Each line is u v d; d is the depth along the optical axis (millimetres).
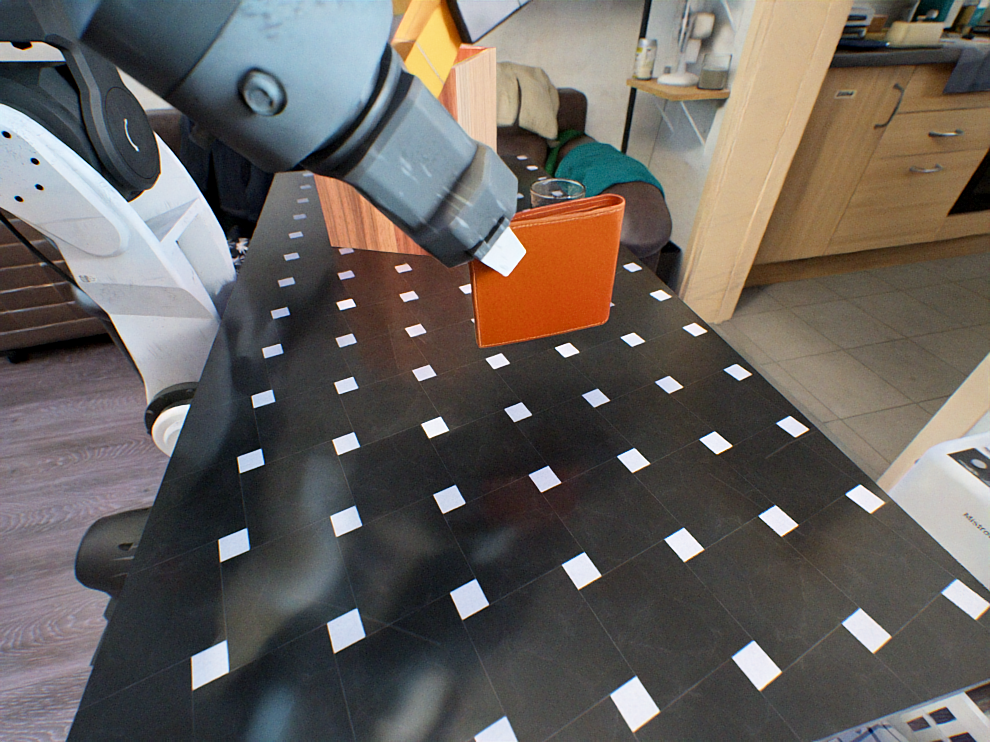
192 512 330
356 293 561
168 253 474
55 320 1650
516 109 1577
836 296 2076
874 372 1674
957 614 274
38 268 1536
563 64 1837
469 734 232
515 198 217
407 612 277
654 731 232
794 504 332
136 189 468
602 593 285
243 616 276
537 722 235
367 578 293
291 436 385
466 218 202
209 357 467
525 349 474
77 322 1679
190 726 235
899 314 1962
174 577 294
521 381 436
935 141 1804
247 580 292
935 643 262
